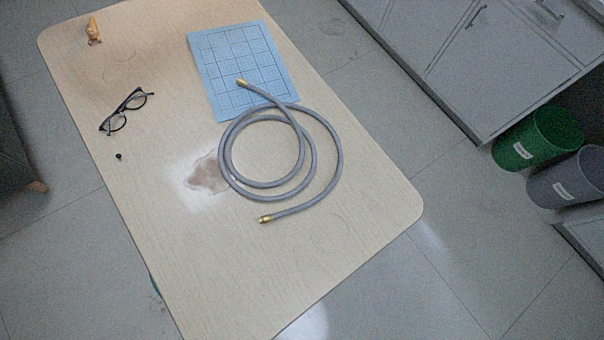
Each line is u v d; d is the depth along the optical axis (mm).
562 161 1400
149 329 1134
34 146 1356
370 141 723
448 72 1511
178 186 621
